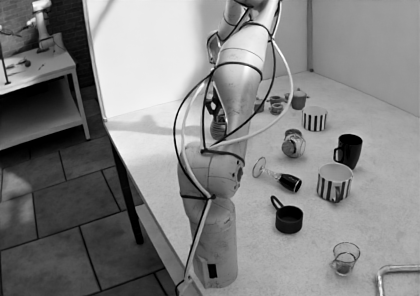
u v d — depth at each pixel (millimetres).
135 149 1314
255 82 642
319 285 703
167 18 1532
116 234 2010
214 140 1332
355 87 1736
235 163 588
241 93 618
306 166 1129
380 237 805
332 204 946
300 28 1889
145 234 2003
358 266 733
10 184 2555
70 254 1857
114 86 1554
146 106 1671
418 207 881
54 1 3928
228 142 579
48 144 3155
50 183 2544
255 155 1215
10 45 3858
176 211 976
